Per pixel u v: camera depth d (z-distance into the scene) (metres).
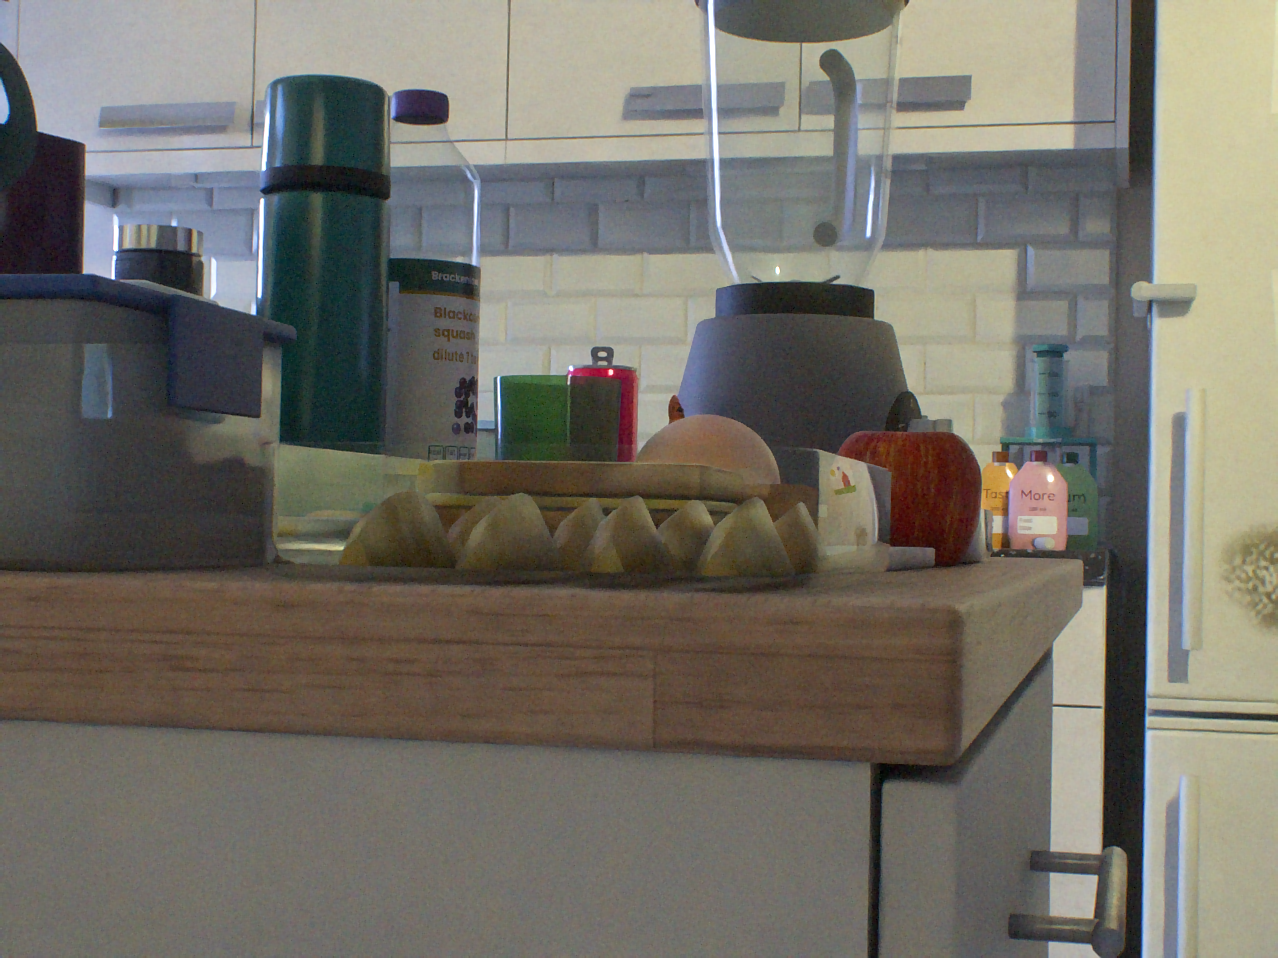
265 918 0.471
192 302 0.565
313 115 1.045
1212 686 2.303
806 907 0.439
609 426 1.402
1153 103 2.744
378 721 0.461
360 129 1.053
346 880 0.467
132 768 0.481
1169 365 2.325
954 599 0.457
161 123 3.022
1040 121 2.725
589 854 0.452
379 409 1.065
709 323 1.300
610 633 0.448
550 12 2.905
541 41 2.907
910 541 0.931
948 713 0.429
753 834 0.443
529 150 2.907
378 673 0.462
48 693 0.483
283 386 1.043
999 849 0.561
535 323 3.225
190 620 0.474
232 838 0.474
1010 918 0.608
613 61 2.879
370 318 1.057
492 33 2.926
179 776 0.478
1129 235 3.002
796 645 0.438
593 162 2.889
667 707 0.444
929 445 0.936
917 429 1.283
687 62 2.851
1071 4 2.718
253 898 0.472
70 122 3.095
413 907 0.462
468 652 0.456
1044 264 3.025
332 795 0.468
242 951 0.473
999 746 0.554
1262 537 2.293
